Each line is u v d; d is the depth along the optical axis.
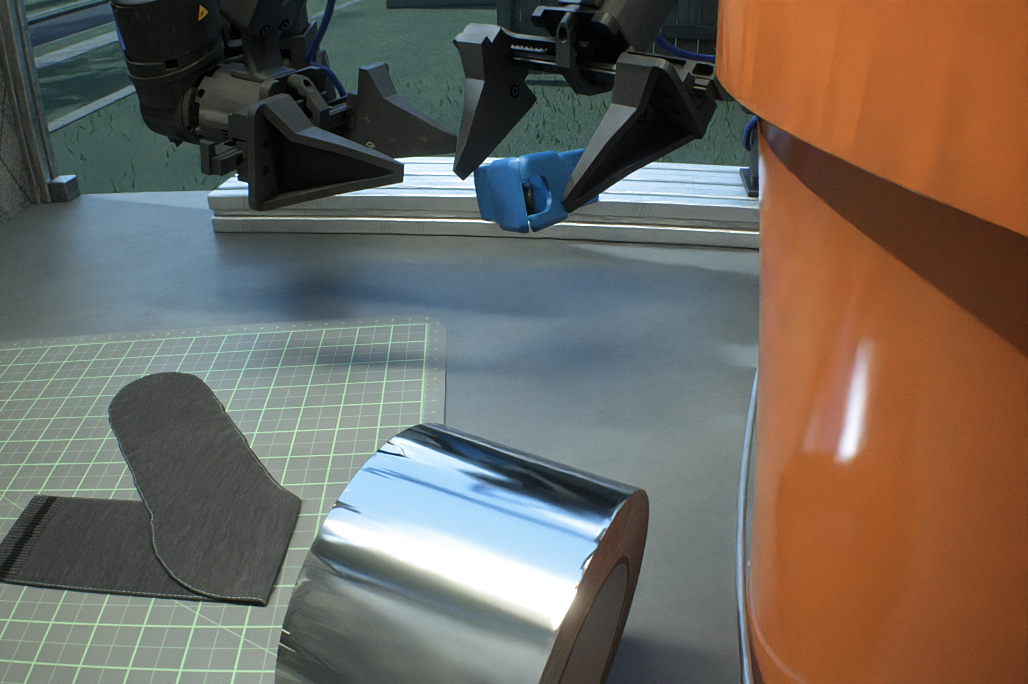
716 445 0.454
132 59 0.439
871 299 0.135
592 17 0.402
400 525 0.220
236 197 0.747
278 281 0.664
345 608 0.211
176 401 0.498
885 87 0.104
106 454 0.453
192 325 0.600
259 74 0.443
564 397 0.501
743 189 0.715
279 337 0.573
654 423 0.474
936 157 0.099
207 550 0.377
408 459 0.240
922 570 0.142
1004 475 0.118
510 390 0.510
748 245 0.695
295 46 0.673
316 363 0.539
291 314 0.610
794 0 0.120
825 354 0.155
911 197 0.117
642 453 0.450
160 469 0.437
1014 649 0.129
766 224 0.181
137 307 0.632
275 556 0.373
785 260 0.167
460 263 0.682
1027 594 0.122
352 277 0.665
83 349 0.567
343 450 0.455
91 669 0.315
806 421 0.170
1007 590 0.125
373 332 0.575
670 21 4.896
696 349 0.548
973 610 0.134
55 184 0.886
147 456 0.448
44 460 0.448
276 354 0.551
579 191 0.399
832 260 0.144
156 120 0.473
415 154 0.478
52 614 0.342
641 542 0.283
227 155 0.397
